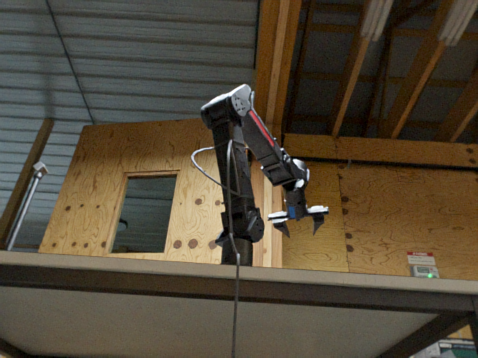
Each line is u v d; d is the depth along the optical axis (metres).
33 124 4.772
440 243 2.410
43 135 4.498
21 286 0.724
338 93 2.724
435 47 2.250
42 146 4.459
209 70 3.979
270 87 2.026
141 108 4.460
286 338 1.043
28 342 1.238
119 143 2.225
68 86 4.245
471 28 5.091
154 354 1.286
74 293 0.836
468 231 2.461
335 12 5.023
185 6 3.428
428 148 2.825
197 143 2.143
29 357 1.387
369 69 5.448
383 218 2.496
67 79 4.170
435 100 5.669
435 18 2.270
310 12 3.397
